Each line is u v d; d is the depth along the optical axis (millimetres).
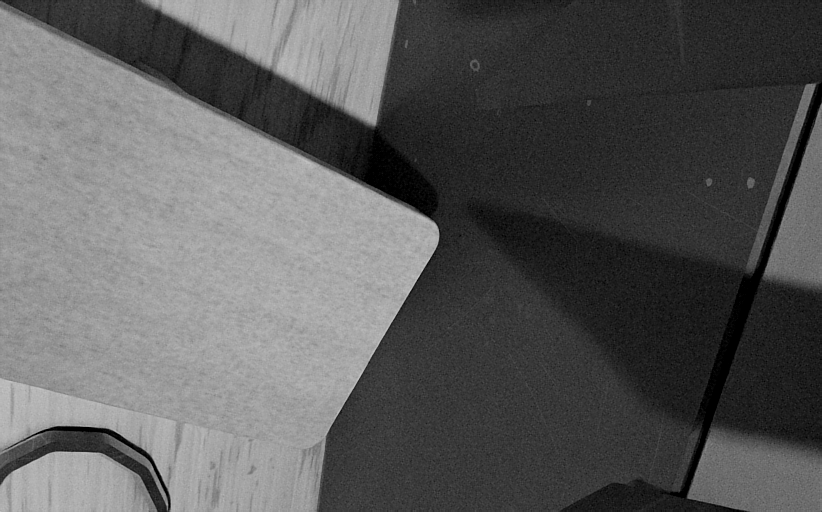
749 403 180
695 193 180
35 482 227
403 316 246
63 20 183
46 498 231
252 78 219
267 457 276
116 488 245
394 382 253
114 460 235
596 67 65
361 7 229
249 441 269
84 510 241
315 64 229
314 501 296
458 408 236
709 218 178
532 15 201
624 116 188
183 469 257
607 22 63
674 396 190
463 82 218
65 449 224
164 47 201
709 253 179
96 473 239
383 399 258
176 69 206
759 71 54
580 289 203
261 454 274
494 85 75
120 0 190
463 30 216
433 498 249
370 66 239
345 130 243
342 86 237
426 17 224
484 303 224
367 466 268
